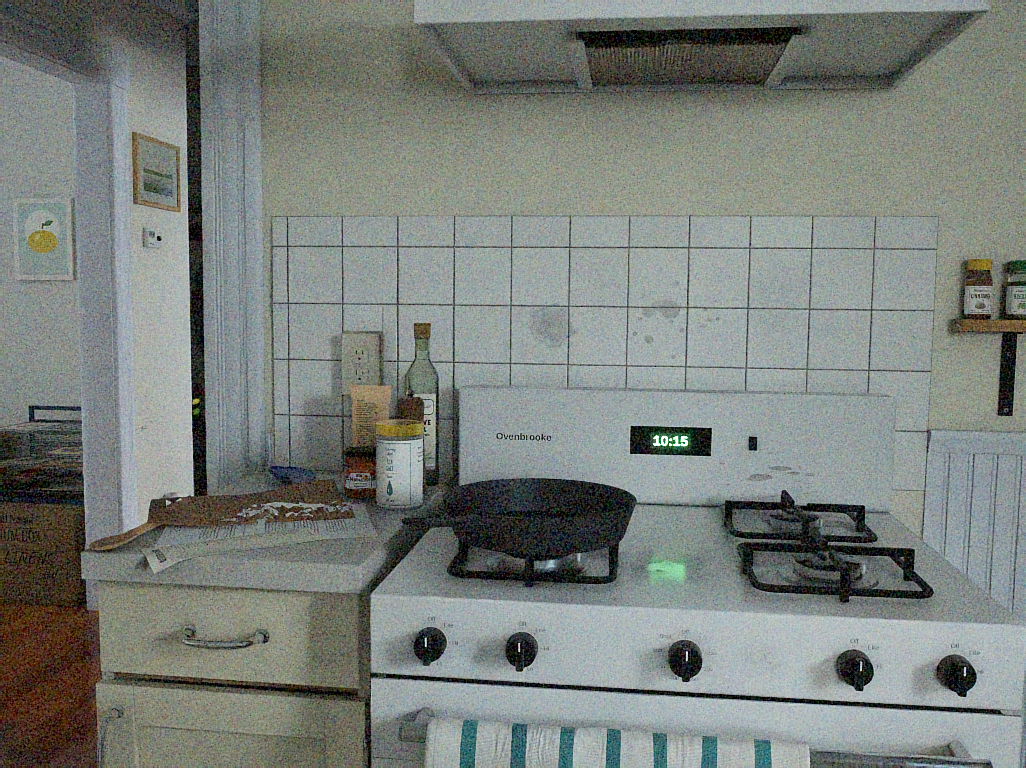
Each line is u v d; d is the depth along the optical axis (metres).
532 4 1.267
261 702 1.237
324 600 1.213
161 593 1.241
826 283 1.679
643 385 1.736
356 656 1.214
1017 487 1.668
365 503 1.542
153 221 3.908
